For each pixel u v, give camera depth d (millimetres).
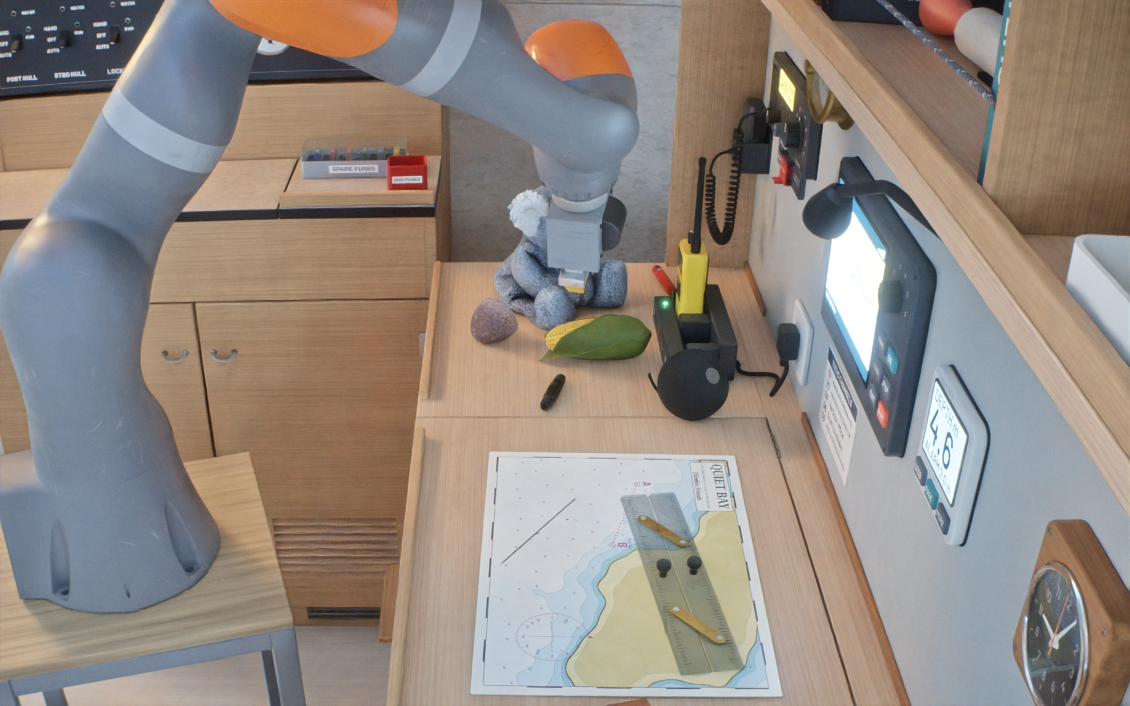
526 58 1290
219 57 1213
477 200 2463
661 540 1404
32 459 1430
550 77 1304
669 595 1326
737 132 1727
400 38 1215
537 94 1304
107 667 1398
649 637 1270
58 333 1238
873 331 1244
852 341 1323
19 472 1408
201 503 1531
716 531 1420
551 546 1390
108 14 1936
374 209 1926
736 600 1321
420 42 1233
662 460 1536
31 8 1916
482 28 1262
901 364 1157
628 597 1321
